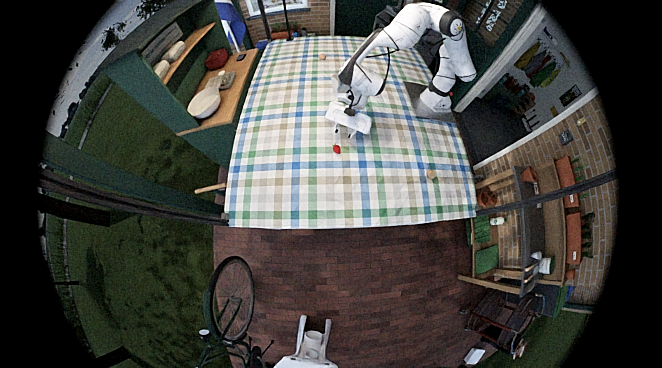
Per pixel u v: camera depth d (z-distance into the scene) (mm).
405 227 1502
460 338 1185
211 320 655
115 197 167
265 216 686
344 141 763
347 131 775
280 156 745
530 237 635
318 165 736
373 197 706
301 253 1450
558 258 435
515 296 1020
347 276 1407
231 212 688
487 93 1895
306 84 849
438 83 652
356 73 488
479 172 1549
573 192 149
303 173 727
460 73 486
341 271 1417
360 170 732
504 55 700
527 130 1883
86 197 91
